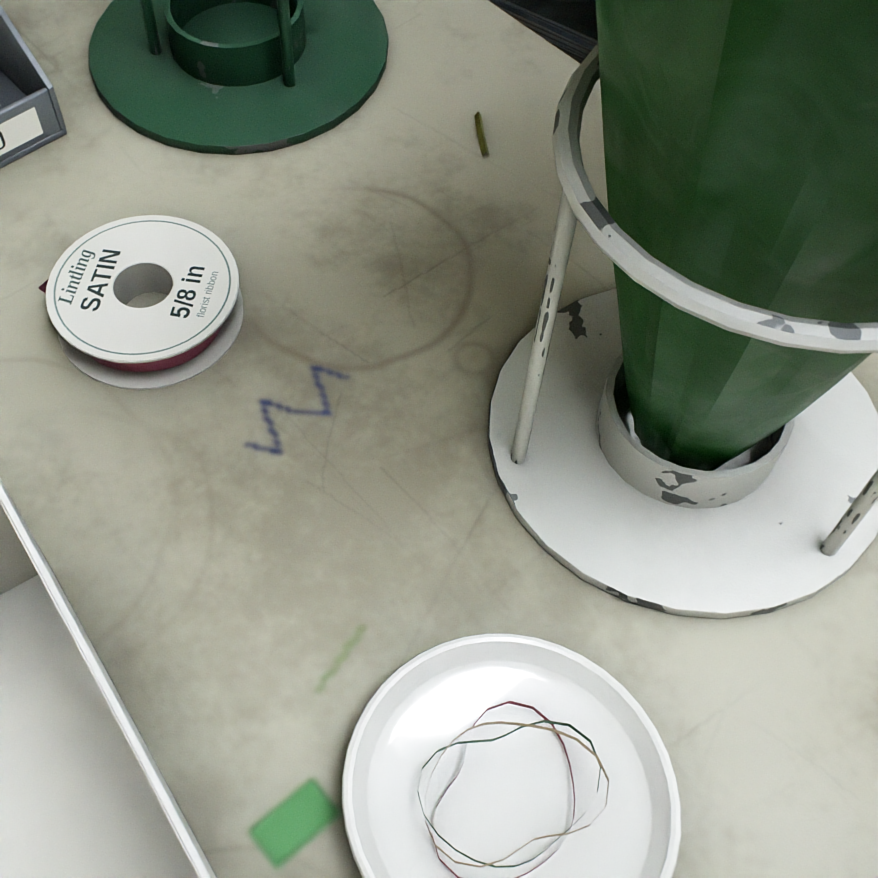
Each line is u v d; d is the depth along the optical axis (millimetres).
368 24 606
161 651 419
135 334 475
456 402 477
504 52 600
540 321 376
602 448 454
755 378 356
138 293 512
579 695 392
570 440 459
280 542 442
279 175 554
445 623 422
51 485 459
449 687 395
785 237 283
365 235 531
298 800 388
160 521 449
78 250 501
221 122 566
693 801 386
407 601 427
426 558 437
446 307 506
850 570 431
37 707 404
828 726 399
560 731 375
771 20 231
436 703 392
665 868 354
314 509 450
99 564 439
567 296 508
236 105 573
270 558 439
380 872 358
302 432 470
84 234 534
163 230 507
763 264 297
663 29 267
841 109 239
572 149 327
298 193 547
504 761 381
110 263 497
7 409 480
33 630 420
